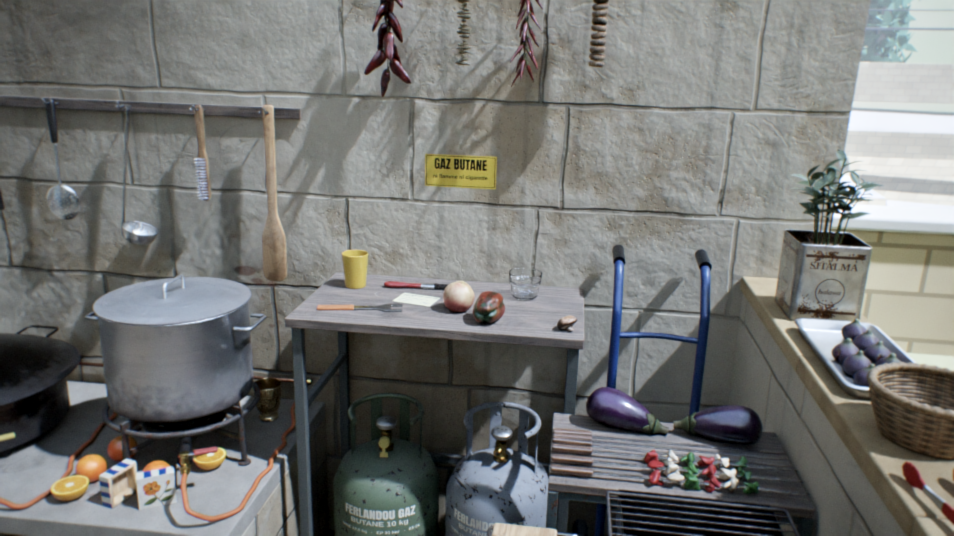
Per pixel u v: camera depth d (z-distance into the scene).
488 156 2.045
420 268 2.163
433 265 2.156
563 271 2.108
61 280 2.335
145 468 1.808
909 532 1.007
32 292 2.360
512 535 1.155
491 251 2.120
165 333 1.778
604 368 2.171
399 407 2.298
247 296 1.962
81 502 1.800
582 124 1.989
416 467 2.070
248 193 2.172
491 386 2.236
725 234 2.018
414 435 2.318
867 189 1.676
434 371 2.248
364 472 2.036
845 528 1.244
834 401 1.312
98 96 2.152
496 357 2.208
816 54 1.866
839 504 1.275
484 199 2.081
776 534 1.253
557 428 1.598
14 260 2.337
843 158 1.651
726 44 1.888
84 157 2.210
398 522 2.017
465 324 1.810
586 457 1.473
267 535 1.926
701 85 1.922
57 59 2.138
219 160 2.156
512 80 1.982
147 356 1.789
